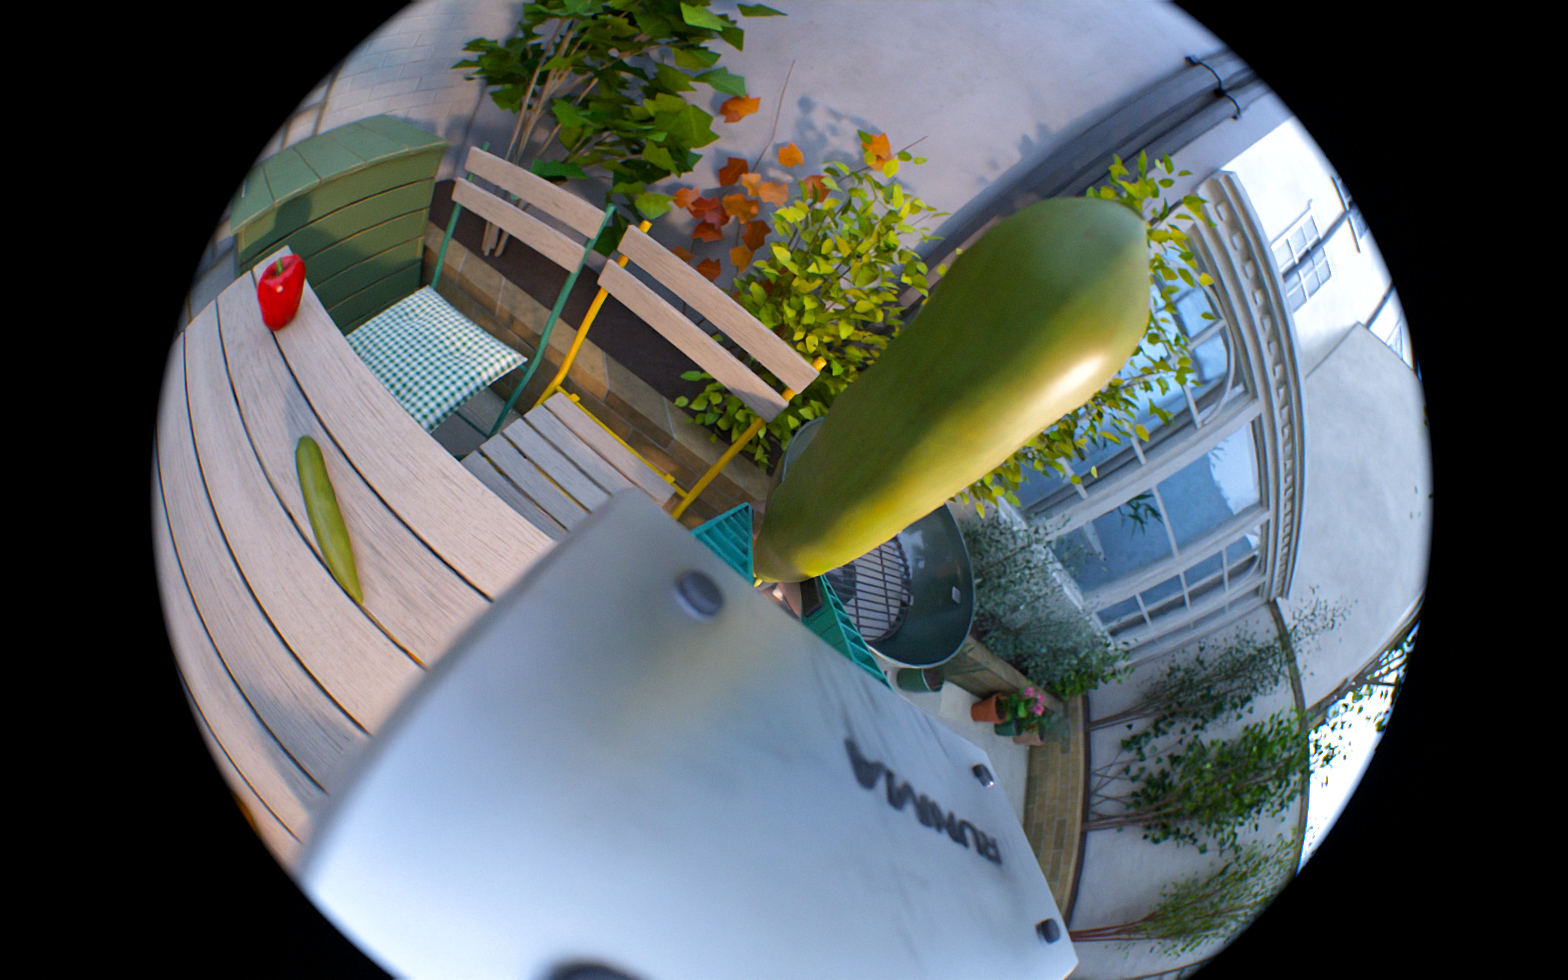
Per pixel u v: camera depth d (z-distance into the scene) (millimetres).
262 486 115
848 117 673
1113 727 1790
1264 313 499
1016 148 605
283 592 114
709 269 1006
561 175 631
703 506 1133
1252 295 496
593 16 299
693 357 633
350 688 137
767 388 632
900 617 735
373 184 295
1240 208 320
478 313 829
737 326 586
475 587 266
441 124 533
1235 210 339
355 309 531
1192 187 412
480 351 575
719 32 423
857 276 647
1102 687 2083
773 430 936
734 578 54
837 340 877
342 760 97
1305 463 614
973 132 614
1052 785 1571
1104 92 347
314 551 163
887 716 56
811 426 654
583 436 701
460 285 767
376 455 228
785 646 50
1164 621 1657
